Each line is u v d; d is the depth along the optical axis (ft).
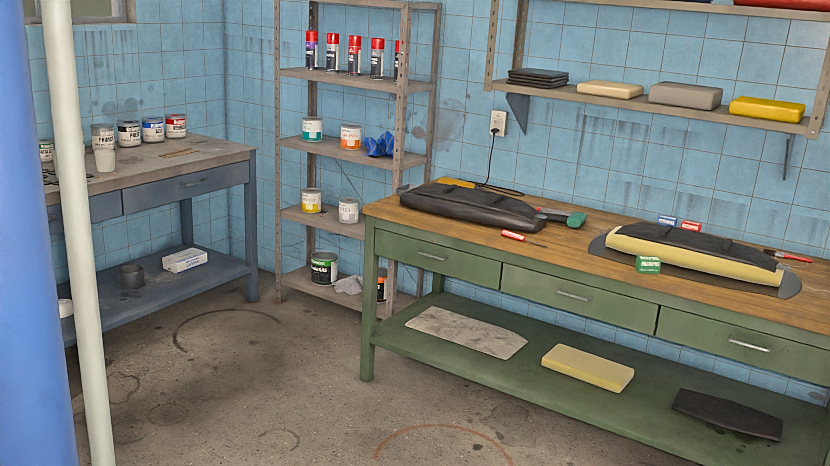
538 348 10.614
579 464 9.294
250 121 13.937
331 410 10.122
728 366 10.125
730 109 8.444
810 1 7.963
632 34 9.675
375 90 12.171
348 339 12.164
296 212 12.793
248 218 12.758
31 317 3.292
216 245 14.835
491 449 9.489
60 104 3.351
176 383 10.523
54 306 3.454
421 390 10.773
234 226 14.959
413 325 11.015
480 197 9.716
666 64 9.539
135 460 8.806
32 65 10.664
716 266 8.148
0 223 3.073
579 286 8.577
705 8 8.219
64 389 3.607
